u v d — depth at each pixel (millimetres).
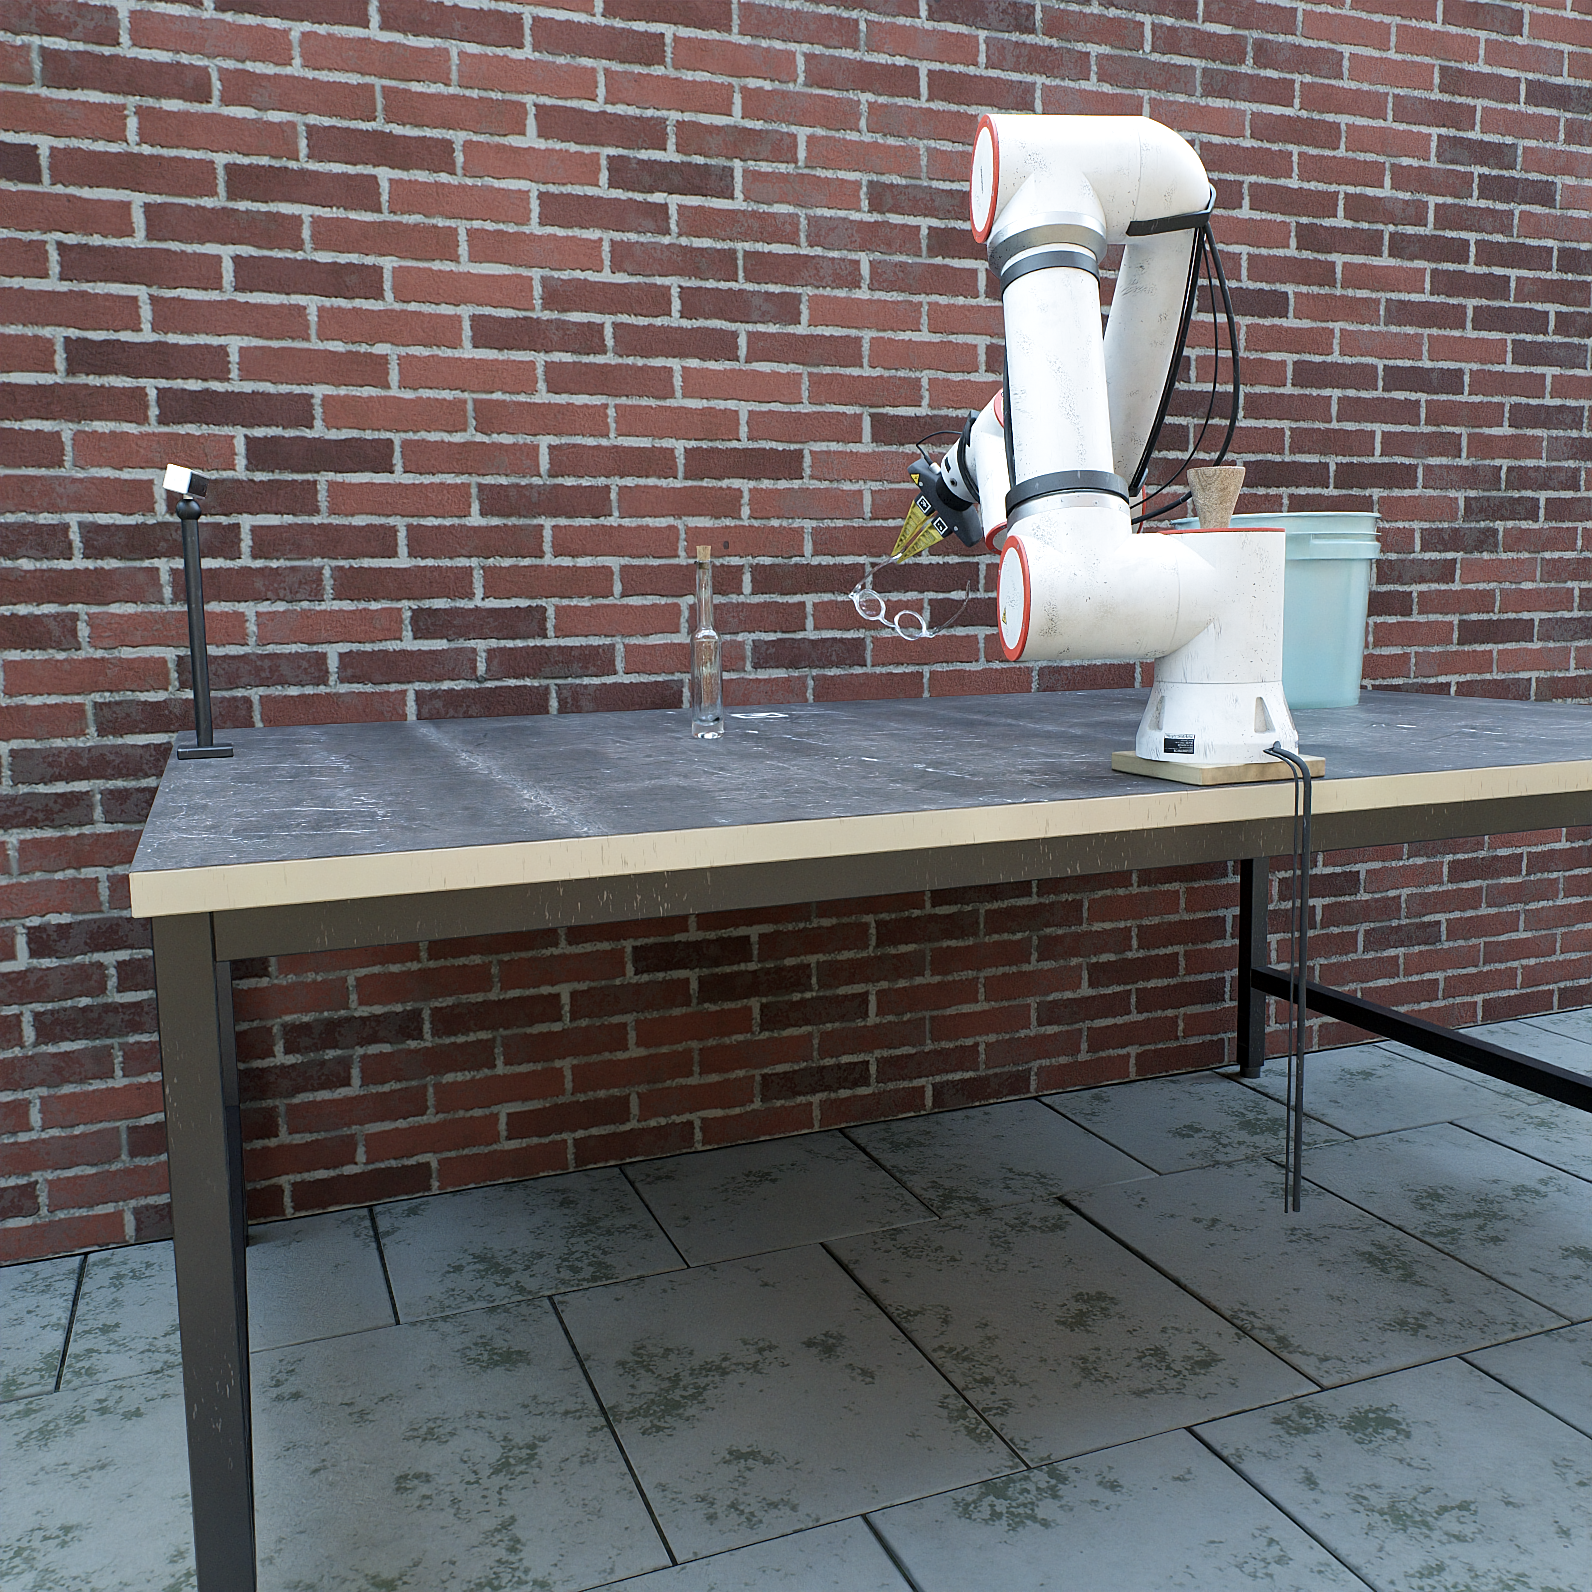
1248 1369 1753
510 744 1780
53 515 2000
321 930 1020
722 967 2443
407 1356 1814
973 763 1500
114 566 2035
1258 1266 2014
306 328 2092
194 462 2058
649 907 1109
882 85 2375
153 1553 1447
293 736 1937
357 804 1267
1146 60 2550
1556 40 2884
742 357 2338
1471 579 2960
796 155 2334
